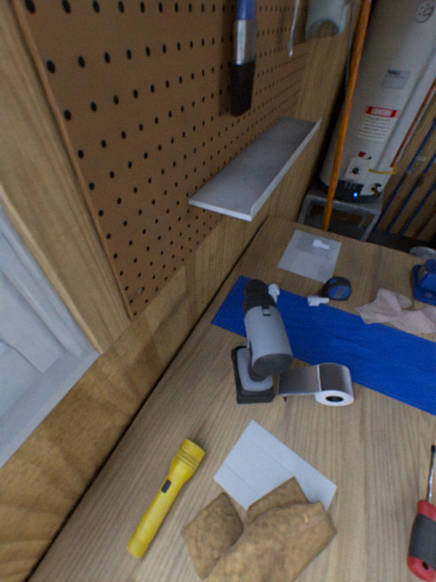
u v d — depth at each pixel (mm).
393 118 1586
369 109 1604
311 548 399
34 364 298
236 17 297
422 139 2001
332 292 718
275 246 904
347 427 522
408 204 2350
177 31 245
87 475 442
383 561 397
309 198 2094
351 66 821
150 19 214
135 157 253
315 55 854
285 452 489
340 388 501
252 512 424
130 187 261
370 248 915
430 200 2243
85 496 436
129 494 440
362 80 1571
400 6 1306
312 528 412
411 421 534
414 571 377
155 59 233
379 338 665
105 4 178
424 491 456
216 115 364
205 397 552
